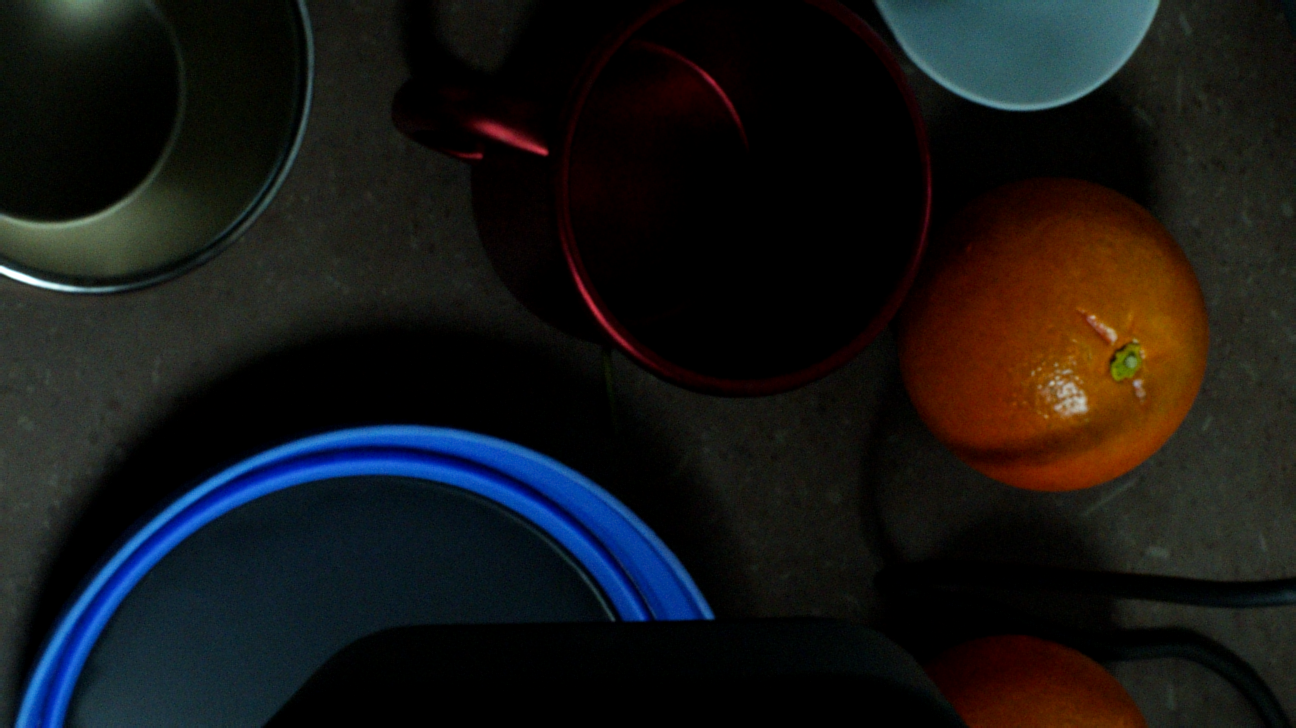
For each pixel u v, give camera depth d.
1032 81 0.496
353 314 0.494
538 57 0.488
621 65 0.511
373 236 0.494
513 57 0.503
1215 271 0.585
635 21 0.429
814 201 0.500
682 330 0.513
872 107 0.464
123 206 0.469
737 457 0.534
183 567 0.480
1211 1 0.578
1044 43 0.510
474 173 0.493
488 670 0.124
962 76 0.487
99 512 0.474
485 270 0.505
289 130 0.393
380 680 0.121
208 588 0.482
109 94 0.466
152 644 0.478
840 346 0.453
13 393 0.465
